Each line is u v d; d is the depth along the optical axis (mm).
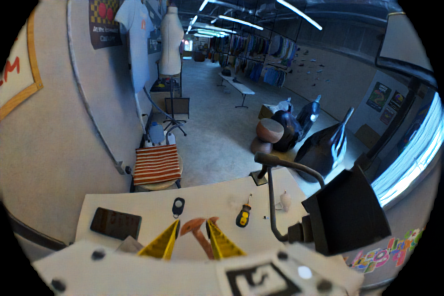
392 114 1687
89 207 239
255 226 302
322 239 94
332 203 115
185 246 241
